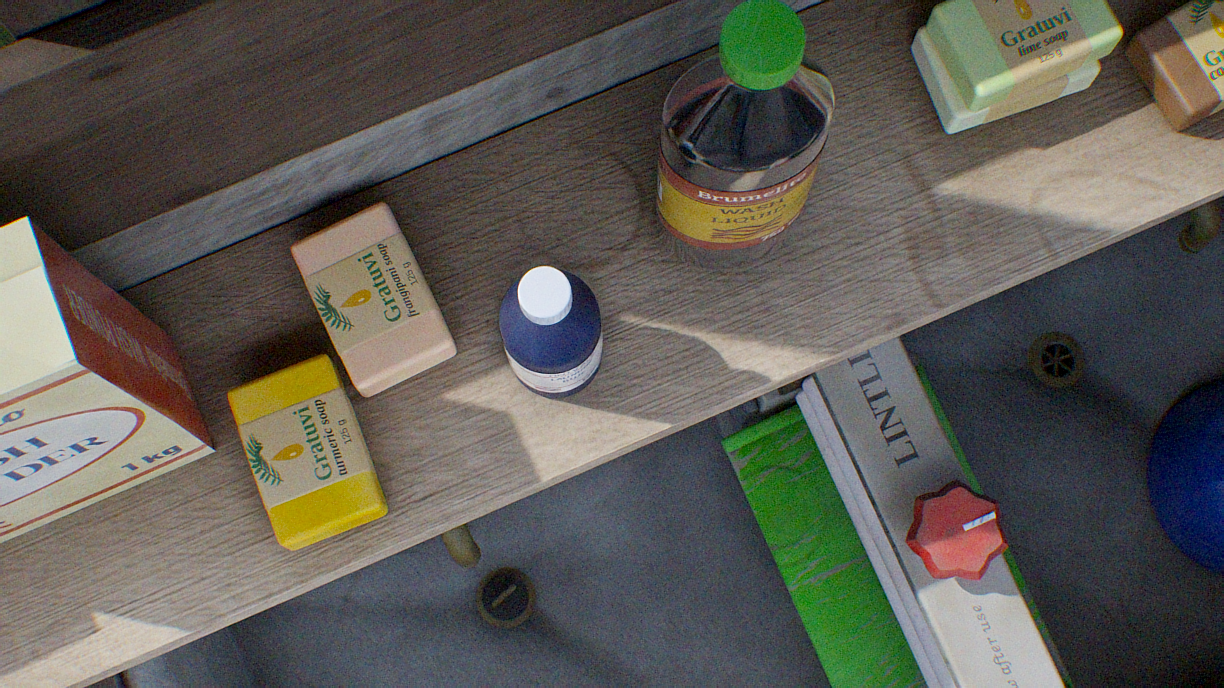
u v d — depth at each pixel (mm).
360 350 880
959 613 1153
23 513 851
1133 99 937
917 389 1185
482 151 933
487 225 924
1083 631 1707
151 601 883
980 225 923
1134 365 1764
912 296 915
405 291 886
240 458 899
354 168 898
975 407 1756
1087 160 930
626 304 915
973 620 1152
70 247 834
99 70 680
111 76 689
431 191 929
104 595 884
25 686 874
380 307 884
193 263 921
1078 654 1703
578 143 934
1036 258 919
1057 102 937
